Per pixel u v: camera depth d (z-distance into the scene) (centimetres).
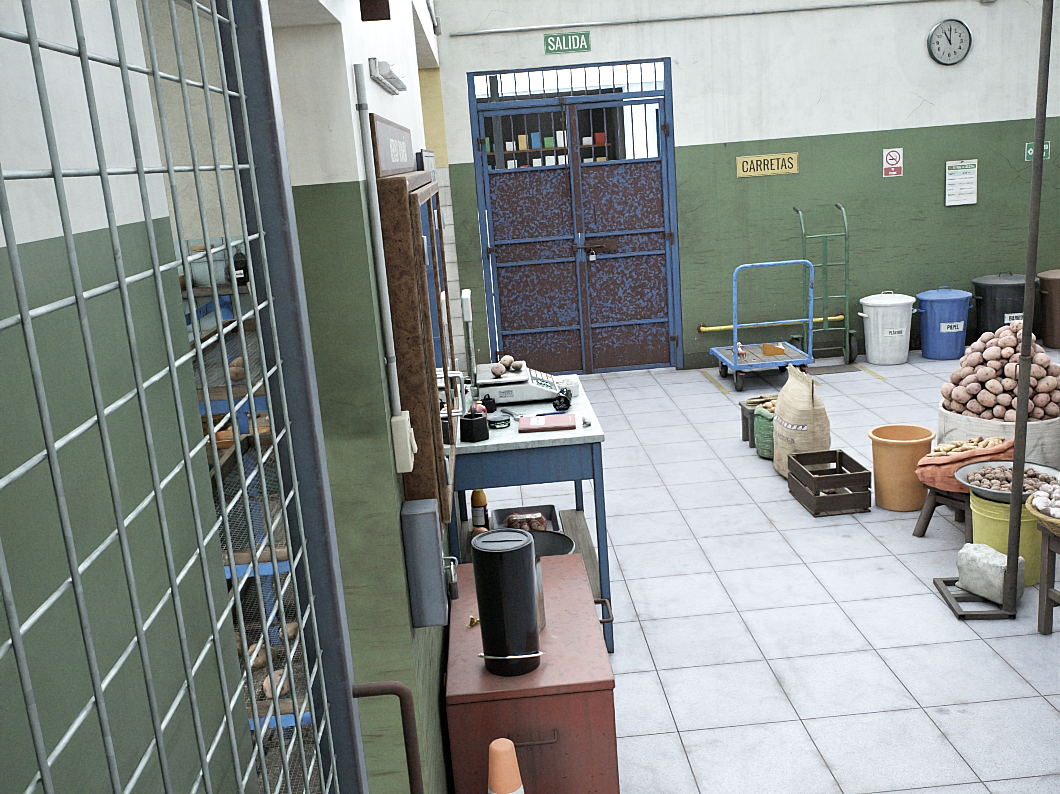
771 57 786.2
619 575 446.4
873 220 819.4
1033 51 795.6
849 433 628.6
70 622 50.2
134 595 43.2
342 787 87.9
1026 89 802.0
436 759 244.4
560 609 304.4
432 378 217.4
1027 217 825.5
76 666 50.5
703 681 353.4
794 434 537.8
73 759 49.3
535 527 429.9
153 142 69.7
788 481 532.3
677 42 779.9
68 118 55.4
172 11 56.6
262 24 73.6
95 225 57.9
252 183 73.5
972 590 395.3
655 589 429.5
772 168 805.2
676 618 401.8
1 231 46.6
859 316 837.0
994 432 462.6
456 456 358.0
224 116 422.6
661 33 777.8
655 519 509.8
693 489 549.4
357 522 203.7
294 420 80.3
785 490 536.7
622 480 573.4
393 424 205.9
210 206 430.6
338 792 85.1
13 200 48.0
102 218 59.1
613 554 470.0
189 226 432.0
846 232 785.3
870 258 826.4
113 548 56.5
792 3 777.9
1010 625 375.5
